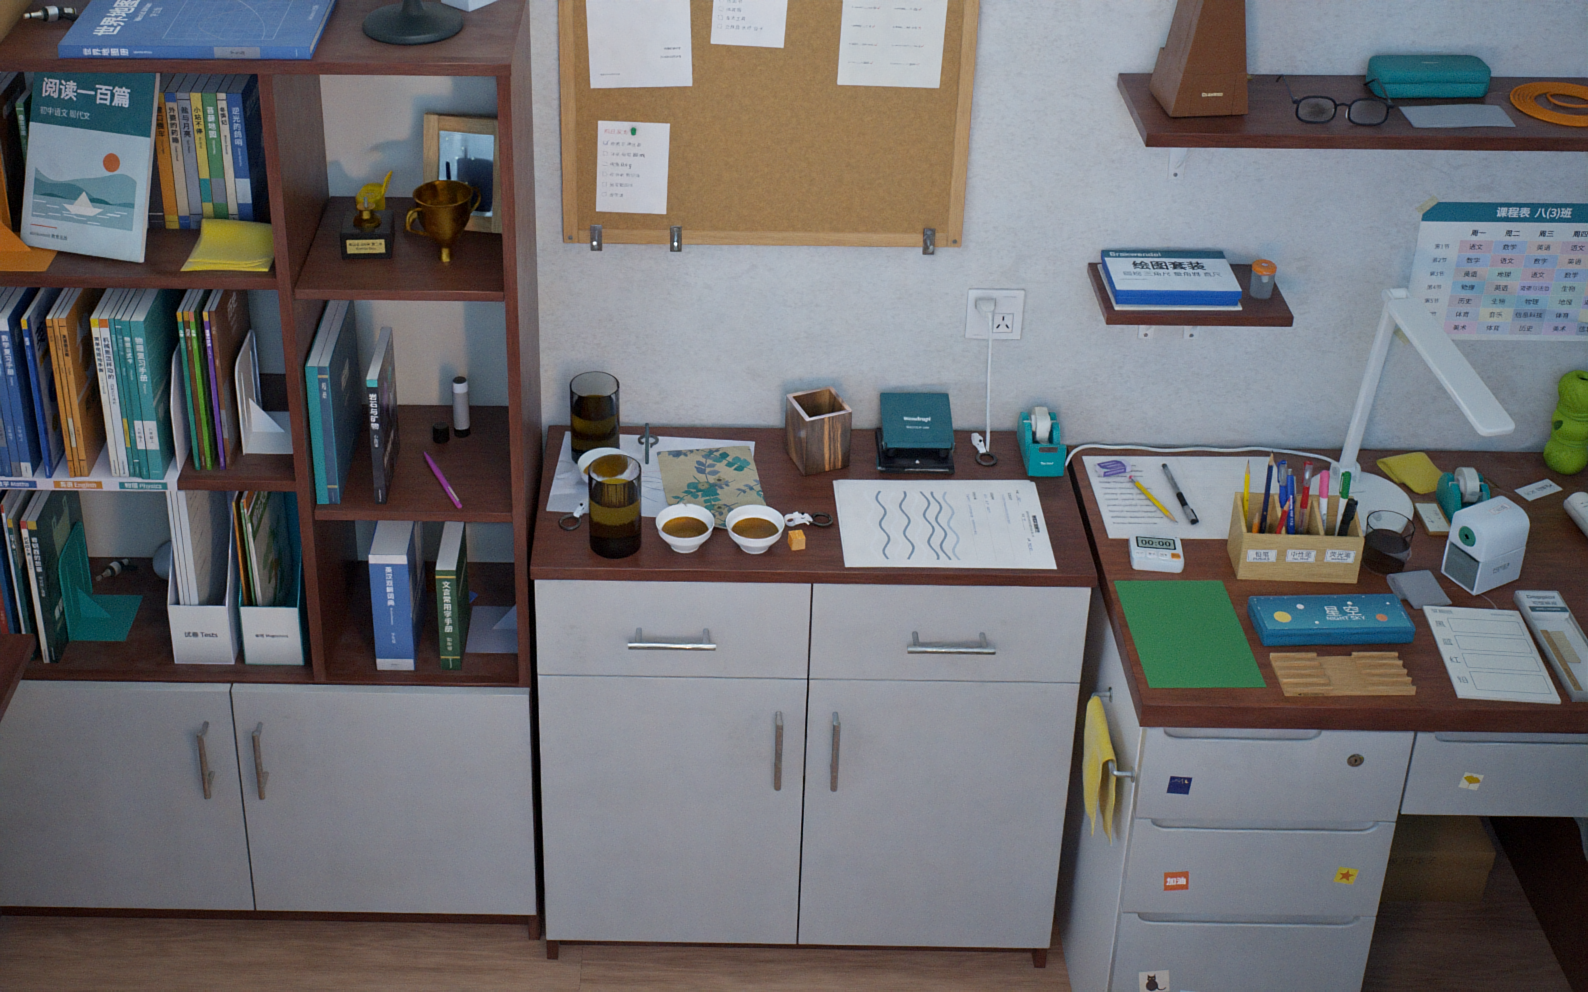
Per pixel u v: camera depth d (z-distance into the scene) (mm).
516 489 2811
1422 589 2782
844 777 2948
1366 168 2923
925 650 2793
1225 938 2760
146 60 2536
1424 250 2977
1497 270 2989
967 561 2803
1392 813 2657
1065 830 3157
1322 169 2925
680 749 2931
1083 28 2837
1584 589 2798
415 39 2579
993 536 2856
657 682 2878
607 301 3045
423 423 3052
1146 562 2827
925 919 3066
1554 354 3051
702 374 3097
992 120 2902
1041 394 3100
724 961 3144
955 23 2825
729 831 2997
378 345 2854
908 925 3072
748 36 2839
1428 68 2771
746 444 3069
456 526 3006
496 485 2903
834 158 2920
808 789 2959
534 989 3094
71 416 2781
